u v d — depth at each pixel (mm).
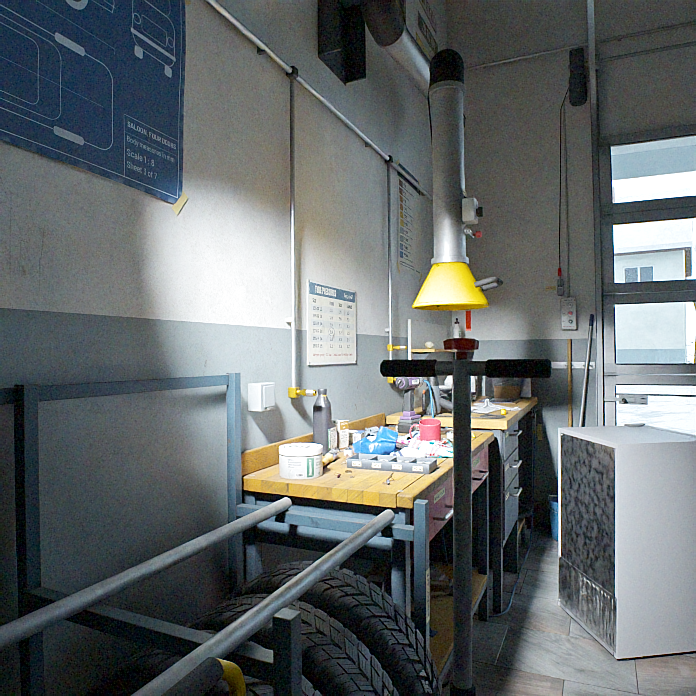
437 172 2133
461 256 2101
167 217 1372
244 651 776
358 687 1011
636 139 3474
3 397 955
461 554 881
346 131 2371
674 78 3422
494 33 3909
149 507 1303
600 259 3512
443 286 2056
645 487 2082
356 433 2174
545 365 830
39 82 1041
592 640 2237
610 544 2120
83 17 1130
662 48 3366
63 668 1077
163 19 1352
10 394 967
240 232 1656
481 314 3940
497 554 2505
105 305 1194
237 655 769
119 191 1232
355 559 2399
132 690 921
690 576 2098
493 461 2517
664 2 3444
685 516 2098
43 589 979
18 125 995
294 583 938
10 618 980
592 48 3157
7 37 981
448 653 1801
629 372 3483
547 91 3754
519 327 3827
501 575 2503
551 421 3732
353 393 2402
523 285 3817
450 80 2102
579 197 3665
